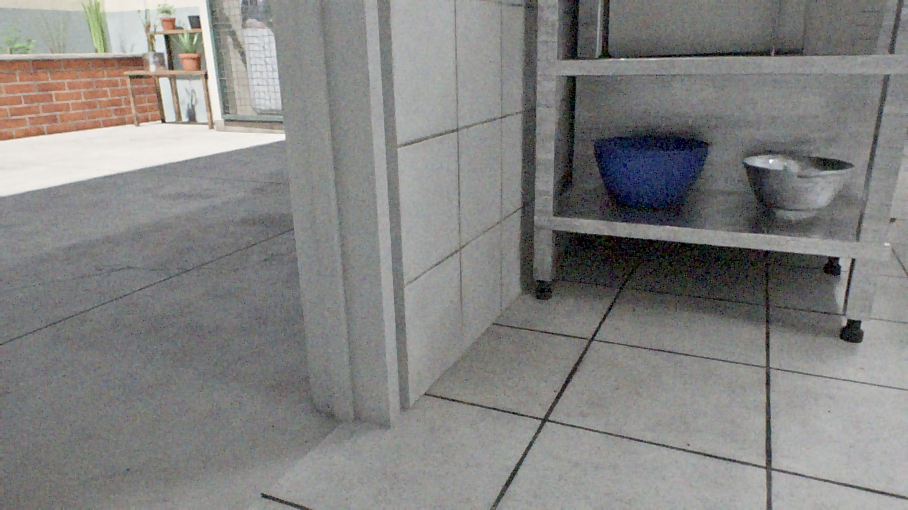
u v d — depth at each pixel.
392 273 0.925
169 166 3.235
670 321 1.281
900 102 1.034
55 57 4.660
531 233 1.460
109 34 5.578
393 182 0.879
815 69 1.067
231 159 3.409
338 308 0.895
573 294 1.433
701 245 1.761
